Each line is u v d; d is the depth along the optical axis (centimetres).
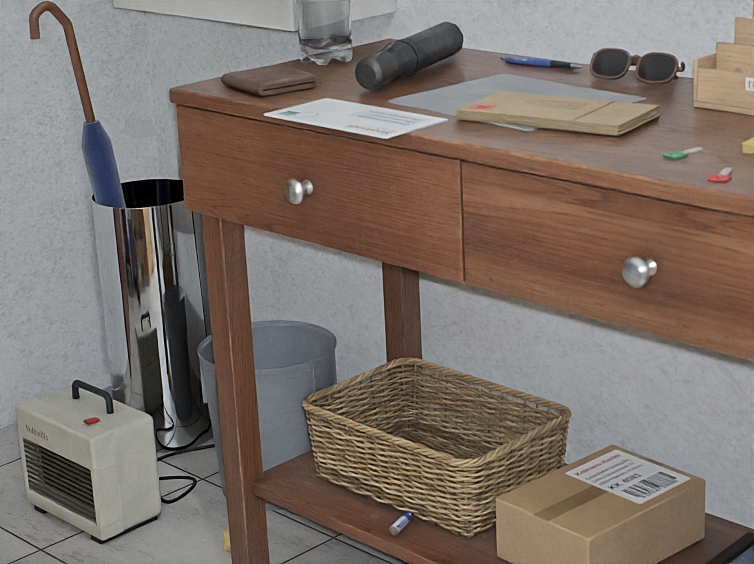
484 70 225.6
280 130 210.2
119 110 301.5
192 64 294.8
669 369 232.9
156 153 309.7
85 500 265.1
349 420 233.8
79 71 280.6
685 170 170.3
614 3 222.8
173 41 297.0
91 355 308.3
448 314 263.3
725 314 166.5
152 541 266.6
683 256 168.5
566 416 231.6
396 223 198.9
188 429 299.4
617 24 223.4
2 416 296.5
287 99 213.5
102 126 285.6
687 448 234.4
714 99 195.6
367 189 201.1
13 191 288.5
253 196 218.0
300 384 267.7
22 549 266.1
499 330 255.8
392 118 199.1
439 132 191.8
